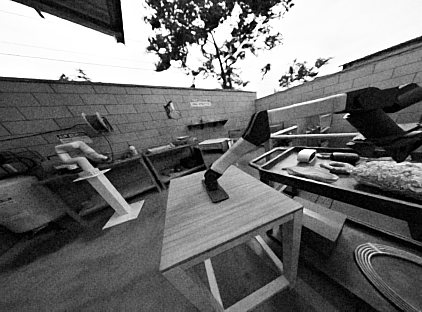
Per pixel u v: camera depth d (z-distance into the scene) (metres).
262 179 0.542
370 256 0.550
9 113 1.208
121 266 0.810
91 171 1.098
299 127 1.382
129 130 1.856
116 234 1.102
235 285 0.615
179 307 0.573
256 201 0.368
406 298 0.429
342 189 0.315
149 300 0.616
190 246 0.262
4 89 1.168
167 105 1.986
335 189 0.327
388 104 0.234
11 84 1.186
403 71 1.700
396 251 0.551
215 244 0.257
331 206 1.487
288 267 0.473
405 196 0.287
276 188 1.263
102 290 0.694
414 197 0.282
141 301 0.618
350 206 1.439
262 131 0.305
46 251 1.049
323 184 0.347
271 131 3.225
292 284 0.532
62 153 1.037
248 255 0.741
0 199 1.007
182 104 2.303
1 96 1.166
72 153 1.527
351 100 0.252
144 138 2.007
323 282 0.571
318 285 0.564
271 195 0.383
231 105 3.120
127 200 1.701
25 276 0.858
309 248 0.636
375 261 0.540
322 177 0.389
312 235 0.591
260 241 0.719
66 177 1.145
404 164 0.311
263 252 0.743
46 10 1.188
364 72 1.950
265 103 3.460
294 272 0.483
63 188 1.536
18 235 1.277
